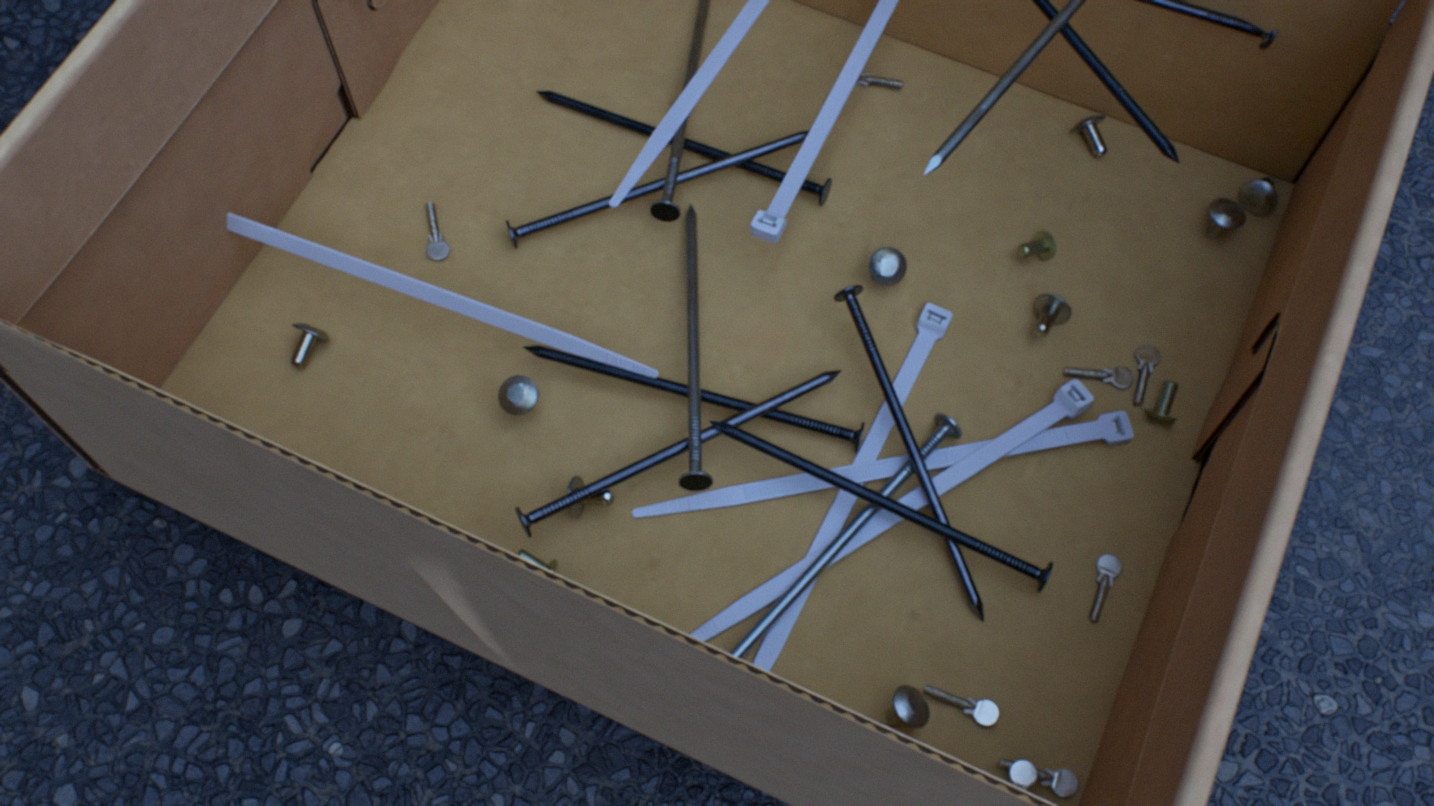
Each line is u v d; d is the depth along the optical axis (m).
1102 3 0.570
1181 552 0.501
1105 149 0.608
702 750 0.479
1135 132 0.620
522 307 0.579
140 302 0.526
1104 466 0.549
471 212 0.599
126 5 0.453
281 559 0.529
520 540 0.535
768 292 0.583
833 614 0.523
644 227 0.597
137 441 0.461
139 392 0.400
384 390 0.562
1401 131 0.436
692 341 0.555
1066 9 0.525
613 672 0.436
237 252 0.574
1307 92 0.561
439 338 0.573
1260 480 0.405
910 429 0.539
